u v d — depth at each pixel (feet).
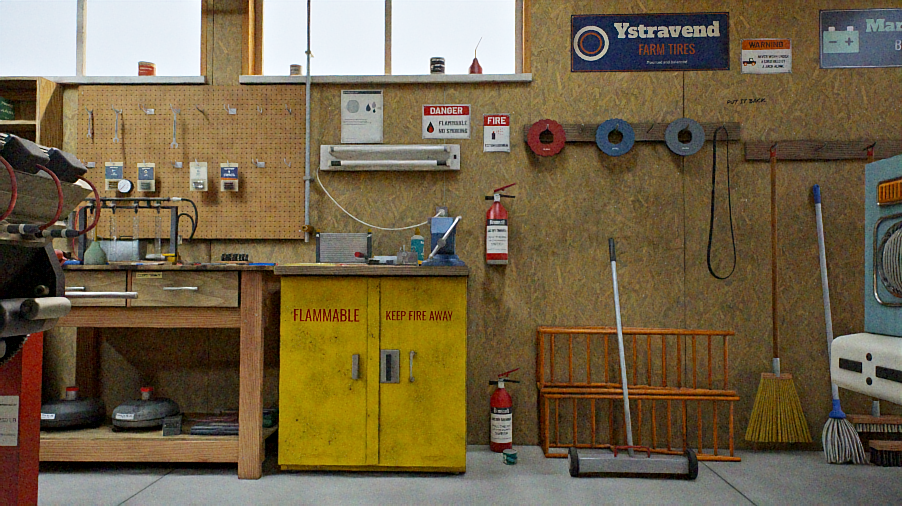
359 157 10.349
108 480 8.467
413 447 8.511
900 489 8.267
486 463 9.222
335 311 8.613
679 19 10.330
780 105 10.226
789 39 10.250
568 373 10.209
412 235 10.383
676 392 9.435
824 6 10.253
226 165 10.350
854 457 9.262
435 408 8.517
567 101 10.360
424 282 8.581
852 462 9.444
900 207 5.542
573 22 10.395
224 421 9.141
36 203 3.978
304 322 8.626
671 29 10.329
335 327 8.607
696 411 10.111
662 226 10.231
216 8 10.641
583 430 10.169
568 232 10.286
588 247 10.266
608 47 10.359
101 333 10.526
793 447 10.035
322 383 8.588
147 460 8.663
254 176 10.445
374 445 8.512
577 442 10.166
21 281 4.317
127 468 8.988
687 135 10.195
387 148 10.213
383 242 10.398
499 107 10.400
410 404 8.532
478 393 10.253
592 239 10.267
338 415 8.564
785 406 9.803
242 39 10.606
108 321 8.750
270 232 10.403
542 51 10.404
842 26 10.225
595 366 10.196
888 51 10.184
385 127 10.462
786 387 9.824
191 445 8.647
